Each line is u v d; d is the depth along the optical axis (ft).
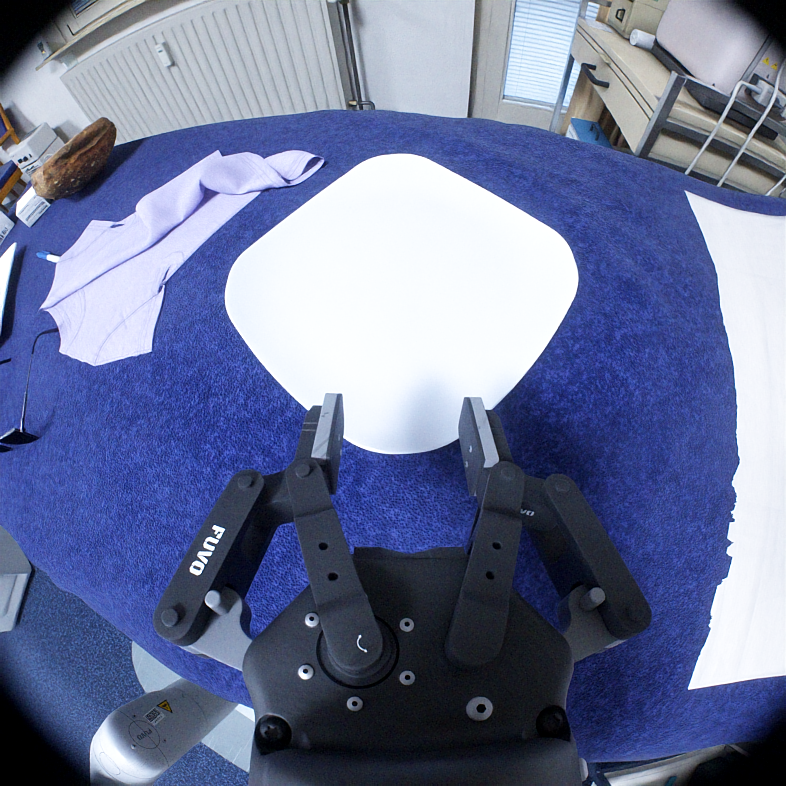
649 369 0.847
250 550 0.343
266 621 0.697
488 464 0.396
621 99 1.692
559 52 2.932
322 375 0.859
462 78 3.414
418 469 0.807
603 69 1.808
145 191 1.251
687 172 1.625
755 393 0.788
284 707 0.183
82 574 0.714
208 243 1.084
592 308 0.913
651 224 1.016
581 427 0.813
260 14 2.392
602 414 0.819
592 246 0.976
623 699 0.570
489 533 0.296
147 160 1.348
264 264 0.965
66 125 3.696
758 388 0.791
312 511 0.322
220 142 1.311
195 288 1.022
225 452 0.840
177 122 3.814
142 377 0.930
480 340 0.869
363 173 1.052
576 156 1.140
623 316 0.902
